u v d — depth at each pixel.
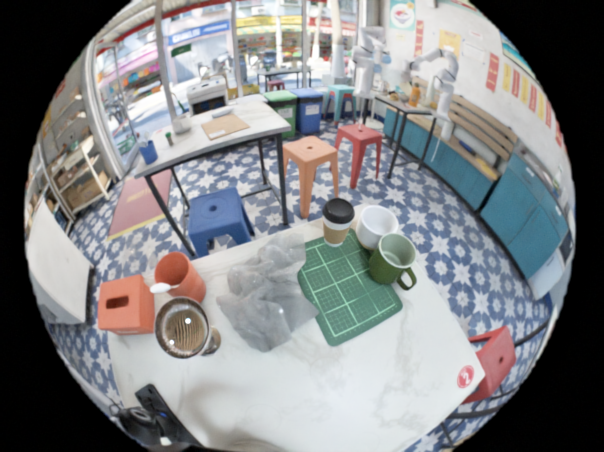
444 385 0.232
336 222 0.393
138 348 0.282
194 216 0.943
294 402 0.253
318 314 0.369
